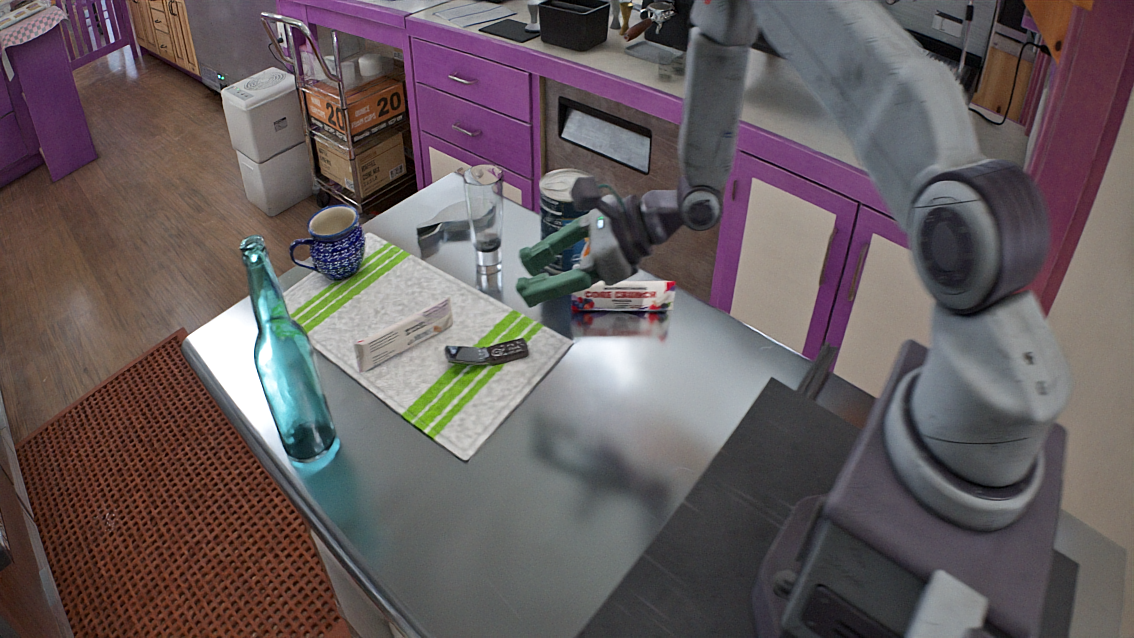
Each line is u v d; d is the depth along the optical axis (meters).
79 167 3.619
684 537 0.631
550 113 1.921
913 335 1.359
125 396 2.126
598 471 0.727
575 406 0.799
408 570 0.638
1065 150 0.896
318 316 0.922
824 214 1.403
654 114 1.616
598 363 0.852
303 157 3.019
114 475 1.865
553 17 1.793
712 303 1.780
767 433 0.725
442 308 0.870
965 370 0.349
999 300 0.368
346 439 0.762
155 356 2.280
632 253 0.698
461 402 0.800
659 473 0.723
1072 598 0.535
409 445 0.756
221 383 0.829
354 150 2.675
